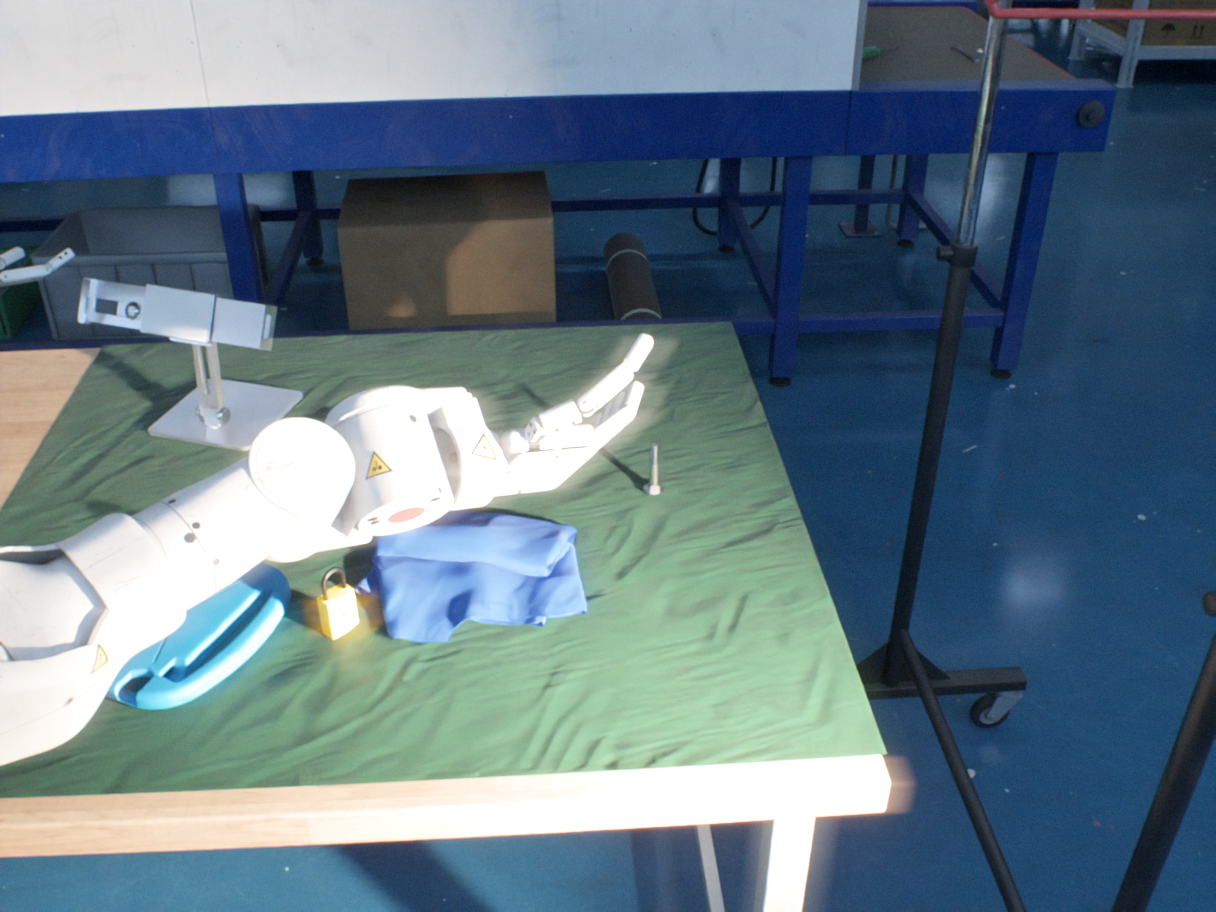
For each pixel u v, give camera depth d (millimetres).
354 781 1022
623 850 1961
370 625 1196
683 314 3684
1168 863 1922
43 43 2625
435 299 3390
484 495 948
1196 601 2494
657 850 1960
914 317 3213
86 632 749
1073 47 6386
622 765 1037
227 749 1053
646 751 1051
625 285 3563
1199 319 3654
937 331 3581
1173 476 2903
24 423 1539
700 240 4192
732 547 1305
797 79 2794
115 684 1096
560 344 1719
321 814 993
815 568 1272
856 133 2874
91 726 1076
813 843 1970
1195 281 3899
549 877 1915
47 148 2753
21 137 2735
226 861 1940
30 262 3754
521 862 1941
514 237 3315
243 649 1142
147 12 2608
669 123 2830
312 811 994
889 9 3652
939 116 2864
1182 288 3851
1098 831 1981
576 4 2667
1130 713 2216
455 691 1116
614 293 3591
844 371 3367
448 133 2806
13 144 2742
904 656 1986
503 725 1078
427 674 1136
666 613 1211
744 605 1221
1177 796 1130
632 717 1086
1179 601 2495
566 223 4334
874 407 3195
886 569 2597
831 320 3201
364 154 2819
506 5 2658
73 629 742
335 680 1129
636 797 1008
